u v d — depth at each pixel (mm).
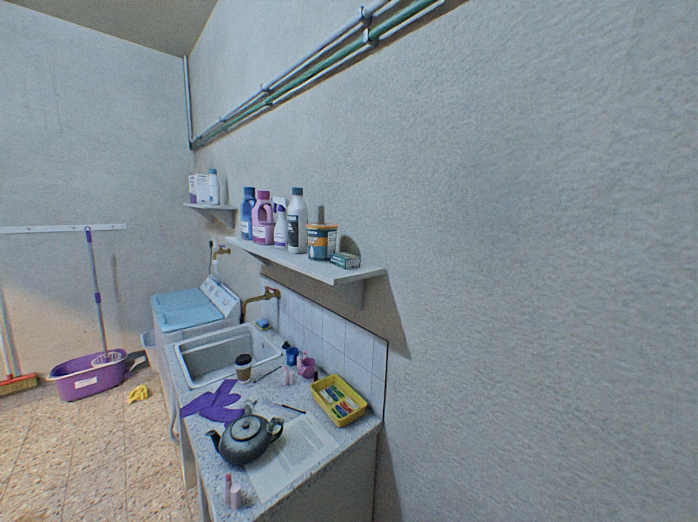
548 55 485
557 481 538
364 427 878
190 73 2453
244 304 1316
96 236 2282
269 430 783
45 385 2214
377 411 920
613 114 430
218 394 1004
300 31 1068
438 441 748
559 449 530
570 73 465
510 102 538
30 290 2082
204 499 1006
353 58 859
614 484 472
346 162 932
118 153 2290
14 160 1932
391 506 923
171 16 1901
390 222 806
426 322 741
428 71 666
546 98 493
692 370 394
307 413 928
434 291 712
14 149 1924
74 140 2110
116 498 1407
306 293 1228
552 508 549
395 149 766
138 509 1360
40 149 2003
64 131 2068
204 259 2737
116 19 1952
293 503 705
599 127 444
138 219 2450
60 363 2260
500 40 541
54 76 1992
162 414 1958
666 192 396
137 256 2488
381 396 897
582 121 459
